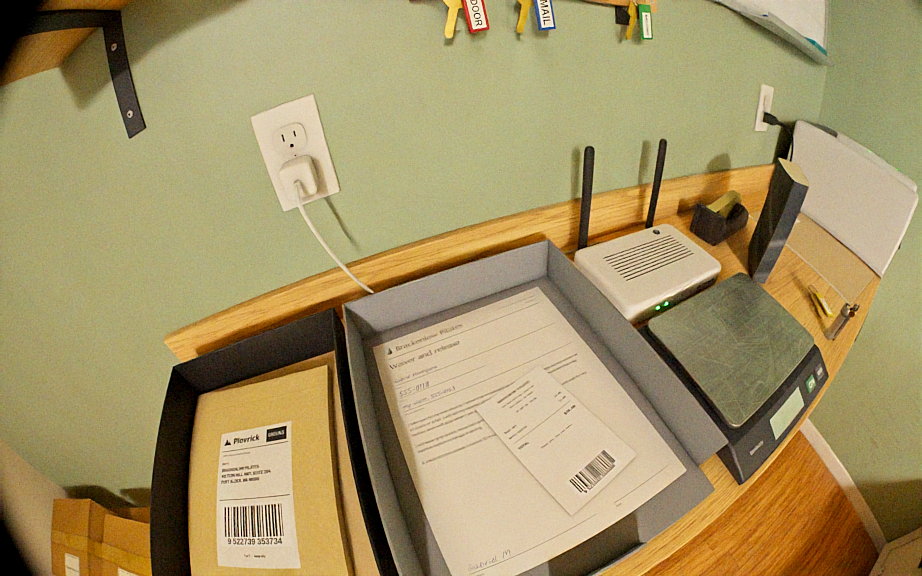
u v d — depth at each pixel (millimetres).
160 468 196
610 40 320
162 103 179
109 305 249
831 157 417
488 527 223
